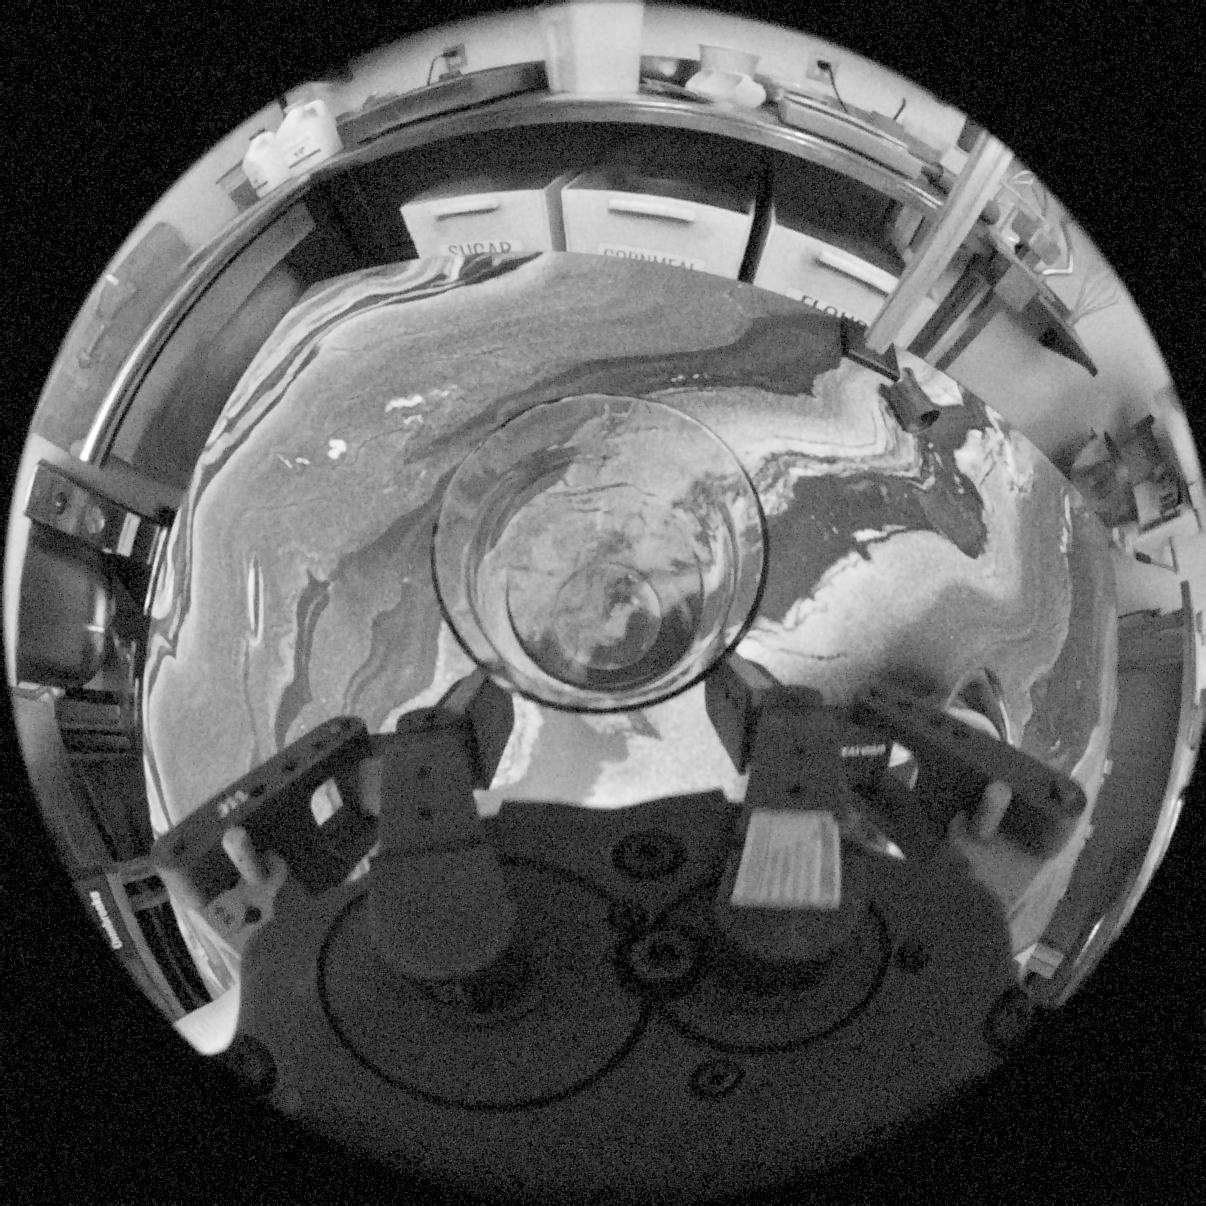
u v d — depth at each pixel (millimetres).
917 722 56
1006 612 240
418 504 258
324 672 240
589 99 197
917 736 53
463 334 285
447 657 241
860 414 269
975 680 157
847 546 250
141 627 607
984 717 179
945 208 92
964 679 142
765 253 447
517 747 232
